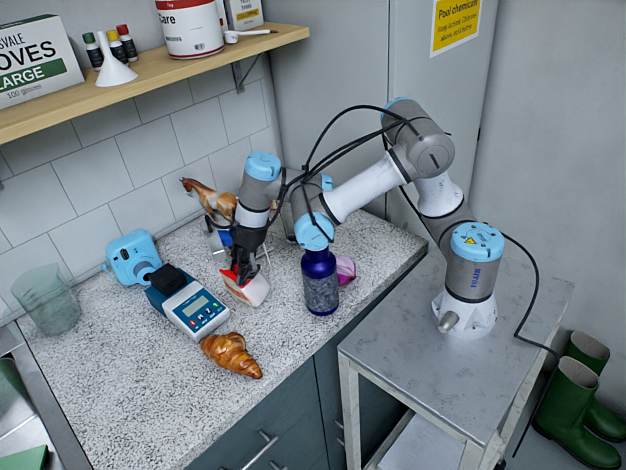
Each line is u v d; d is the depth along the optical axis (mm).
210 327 882
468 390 725
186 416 749
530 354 769
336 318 897
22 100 736
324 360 917
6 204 876
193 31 819
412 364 777
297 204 701
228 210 1091
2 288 933
